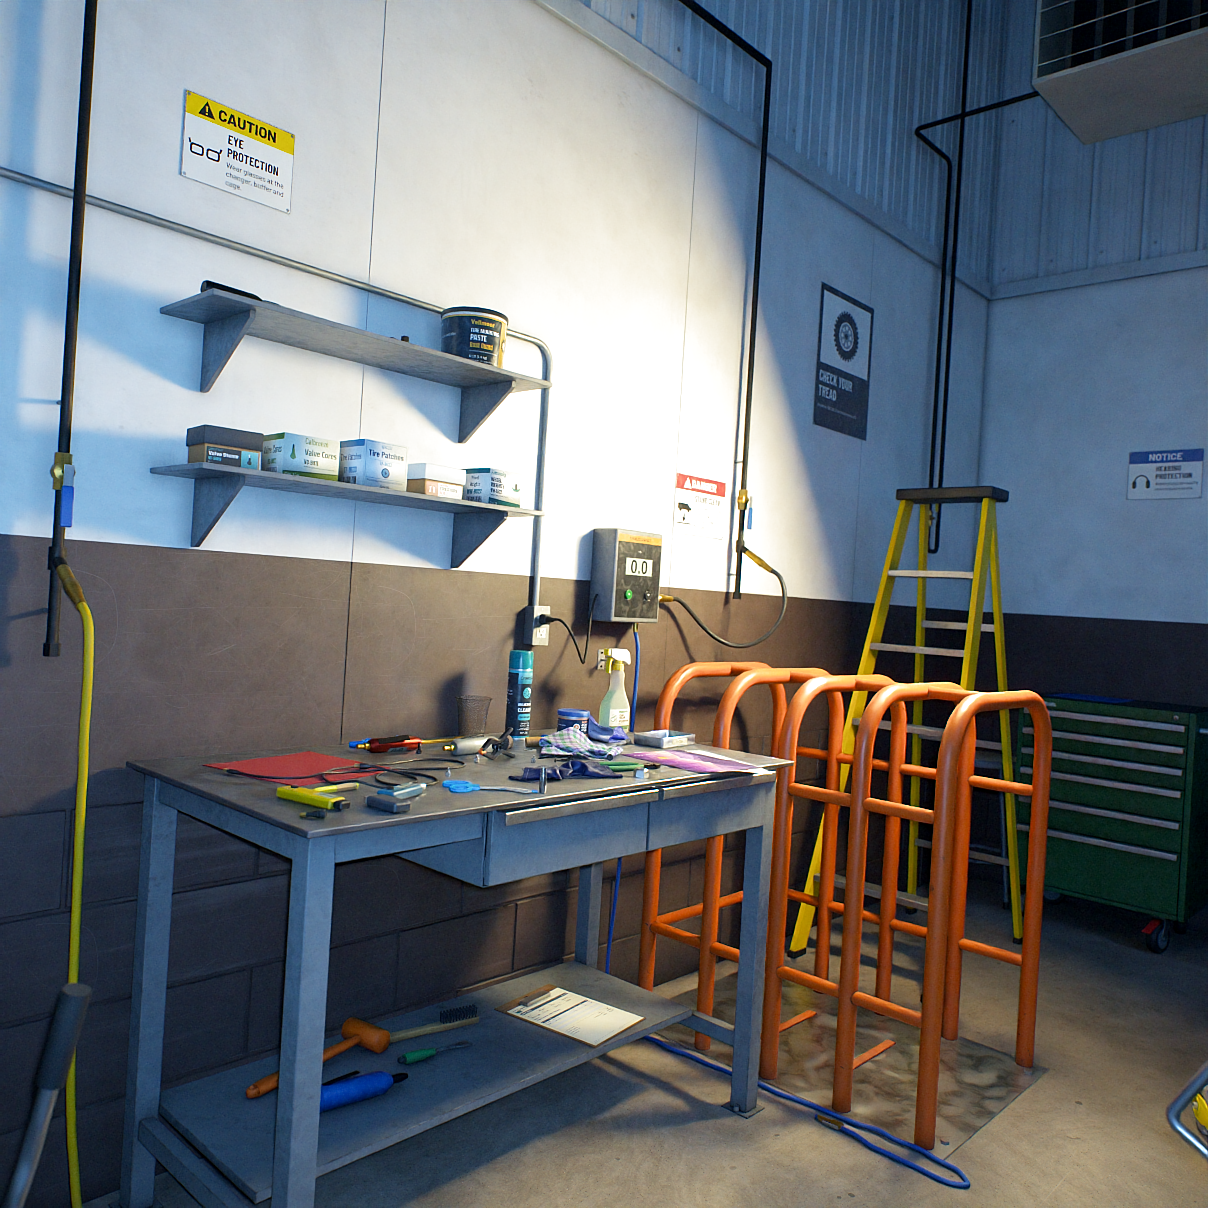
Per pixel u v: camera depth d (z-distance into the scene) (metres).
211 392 2.130
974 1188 2.259
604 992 2.723
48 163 1.881
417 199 2.493
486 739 2.381
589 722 2.784
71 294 1.873
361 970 2.469
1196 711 3.996
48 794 1.929
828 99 3.869
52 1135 1.959
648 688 3.233
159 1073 2.009
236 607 2.192
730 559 3.531
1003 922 4.280
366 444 2.208
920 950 3.854
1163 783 3.970
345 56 2.329
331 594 2.364
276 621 2.264
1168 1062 2.984
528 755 2.389
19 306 1.856
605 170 2.981
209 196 2.108
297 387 2.276
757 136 3.502
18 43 1.835
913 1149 2.400
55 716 1.932
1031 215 4.931
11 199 1.838
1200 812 4.023
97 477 1.969
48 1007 1.943
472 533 2.564
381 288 2.410
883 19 4.152
